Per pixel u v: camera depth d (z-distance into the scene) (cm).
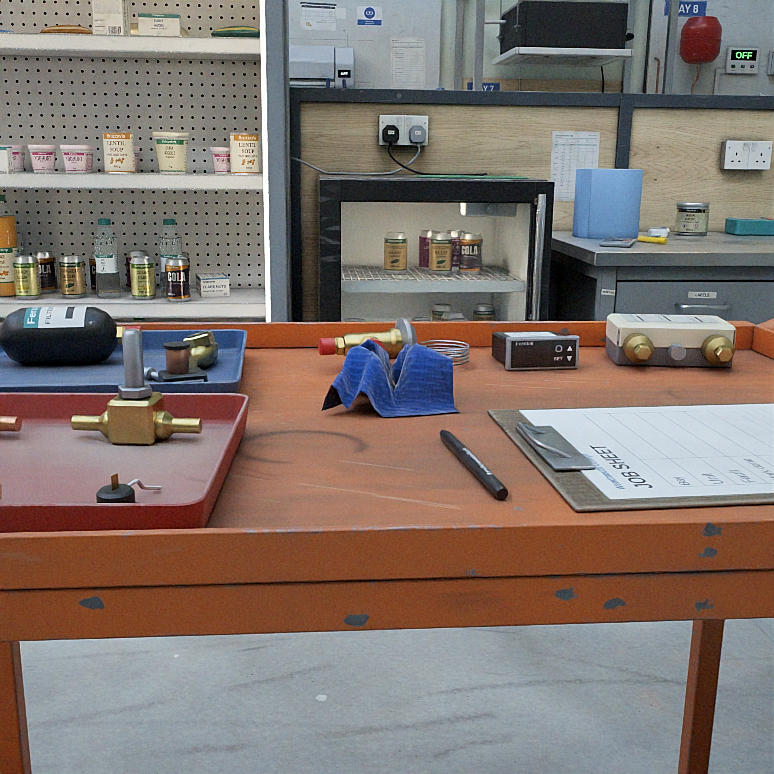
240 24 257.0
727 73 561.4
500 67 556.6
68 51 241.9
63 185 234.4
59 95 257.6
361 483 61.7
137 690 190.4
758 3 553.0
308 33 536.2
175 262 244.1
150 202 266.6
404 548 47.2
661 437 71.2
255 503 58.0
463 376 92.2
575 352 95.2
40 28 253.0
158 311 244.1
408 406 79.1
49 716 181.3
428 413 78.3
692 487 60.4
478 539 47.4
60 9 252.3
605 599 49.1
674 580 49.1
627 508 57.3
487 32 551.1
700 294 235.5
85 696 188.1
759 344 104.5
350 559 47.1
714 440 70.6
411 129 273.9
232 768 166.6
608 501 58.0
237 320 276.9
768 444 69.7
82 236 267.3
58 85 256.9
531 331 101.2
